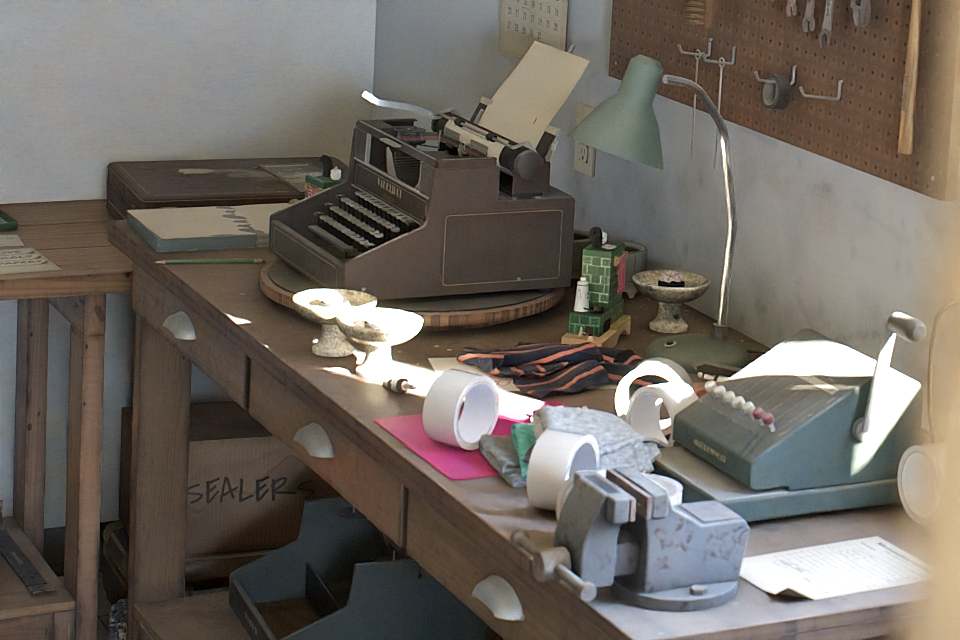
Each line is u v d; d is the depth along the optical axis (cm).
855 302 348.0
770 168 367.9
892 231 339.5
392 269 361.6
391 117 498.7
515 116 384.3
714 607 263.4
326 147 504.3
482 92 459.2
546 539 280.6
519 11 442.1
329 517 430.9
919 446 293.9
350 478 329.1
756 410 293.2
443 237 364.8
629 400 324.7
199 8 486.4
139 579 426.0
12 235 447.2
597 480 262.5
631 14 401.0
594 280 363.6
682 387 311.6
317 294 353.1
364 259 359.2
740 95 370.5
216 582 465.1
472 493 294.5
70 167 478.5
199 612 424.3
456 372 310.4
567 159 428.2
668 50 390.1
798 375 301.6
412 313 344.3
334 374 339.6
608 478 266.5
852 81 343.2
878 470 297.5
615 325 364.6
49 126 475.2
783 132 359.7
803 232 360.0
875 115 338.2
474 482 298.5
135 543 424.7
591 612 261.2
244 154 495.8
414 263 363.2
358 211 380.6
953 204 27.8
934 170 326.0
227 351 373.4
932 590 28.3
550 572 258.1
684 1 385.2
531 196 371.1
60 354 483.4
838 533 289.2
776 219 366.7
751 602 265.5
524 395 335.8
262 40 493.9
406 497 313.9
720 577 266.5
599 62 416.8
